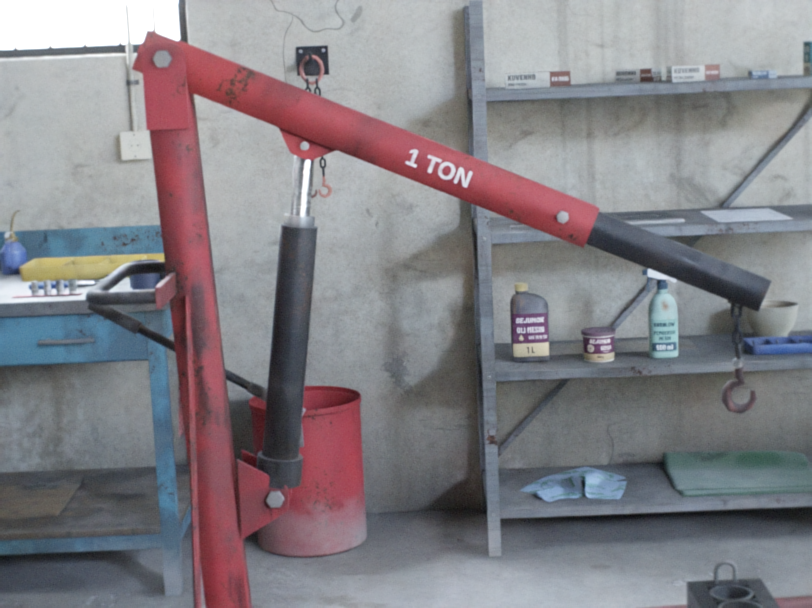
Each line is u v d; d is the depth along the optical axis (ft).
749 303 9.491
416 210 15.581
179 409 9.630
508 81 14.418
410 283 15.704
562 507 14.495
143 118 15.431
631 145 15.473
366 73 15.357
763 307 15.548
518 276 15.692
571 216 9.375
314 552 14.720
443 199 15.563
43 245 15.510
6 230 15.617
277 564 14.597
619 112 15.419
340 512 14.760
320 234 15.622
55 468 16.025
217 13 15.261
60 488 15.130
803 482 14.884
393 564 14.453
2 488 15.260
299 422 9.665
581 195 15.556
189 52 9.215
